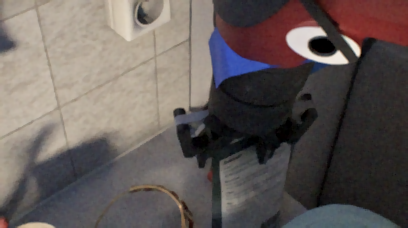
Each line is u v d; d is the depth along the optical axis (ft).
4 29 1.861
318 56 1.179
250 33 1.199
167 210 2.503
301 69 1.328
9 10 1.832
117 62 2.336
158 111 2.738
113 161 2.689
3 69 1.950
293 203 2.549
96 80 2.310
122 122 2.590
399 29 1.073
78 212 2.482
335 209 2.073
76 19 2.052
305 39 1.151
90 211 2.488
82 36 2.119
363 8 1.051
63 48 2.087
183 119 1.674
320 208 2.076
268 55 1.245
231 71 1.301
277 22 1.134
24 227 2.027
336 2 1.054
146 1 2.118
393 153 4.347
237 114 1.513
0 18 1.826
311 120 1.756
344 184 5.004
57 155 2.405
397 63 3.889
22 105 2.106
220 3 1.199
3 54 1.915
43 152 2.333
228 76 1.309
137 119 2.657
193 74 2.813
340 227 2.063
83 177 2.607
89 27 2.118
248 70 1.286
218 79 1.405
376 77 4.105
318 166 4.931
